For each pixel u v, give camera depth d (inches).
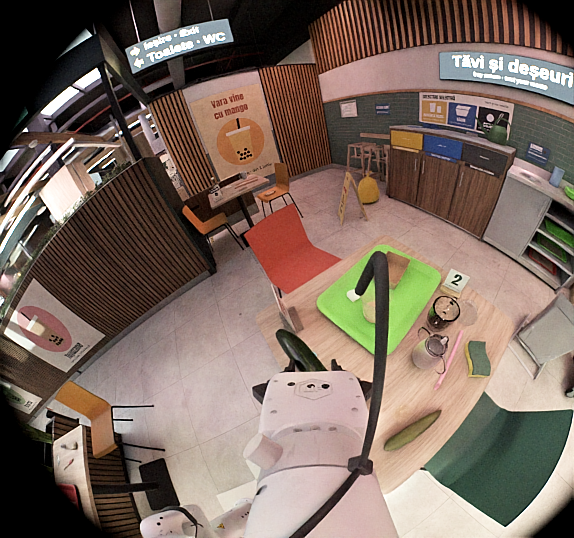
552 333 22.69
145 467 21.61
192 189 105.10
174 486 20.15
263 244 41.73
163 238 56.70
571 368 19.95
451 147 53.83
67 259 29.66
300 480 2.01
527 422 9.77
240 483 24.35
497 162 41.33
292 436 3.33
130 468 19.59
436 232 74.05
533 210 37.27
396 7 26.13
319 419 3.94
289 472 2.23
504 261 55.27
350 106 100.09
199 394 42.03
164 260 60.87
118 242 44.02
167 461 25.53
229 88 76.08
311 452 2.74
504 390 27.91
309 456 2.62
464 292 21.51
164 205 50.58
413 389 15.33
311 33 66.14
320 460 2.51
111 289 48.36
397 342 18.51
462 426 17.23
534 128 28.36
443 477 12.31
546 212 32.87
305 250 50.30
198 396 41.57
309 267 46.54
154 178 43.13
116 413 33.24
